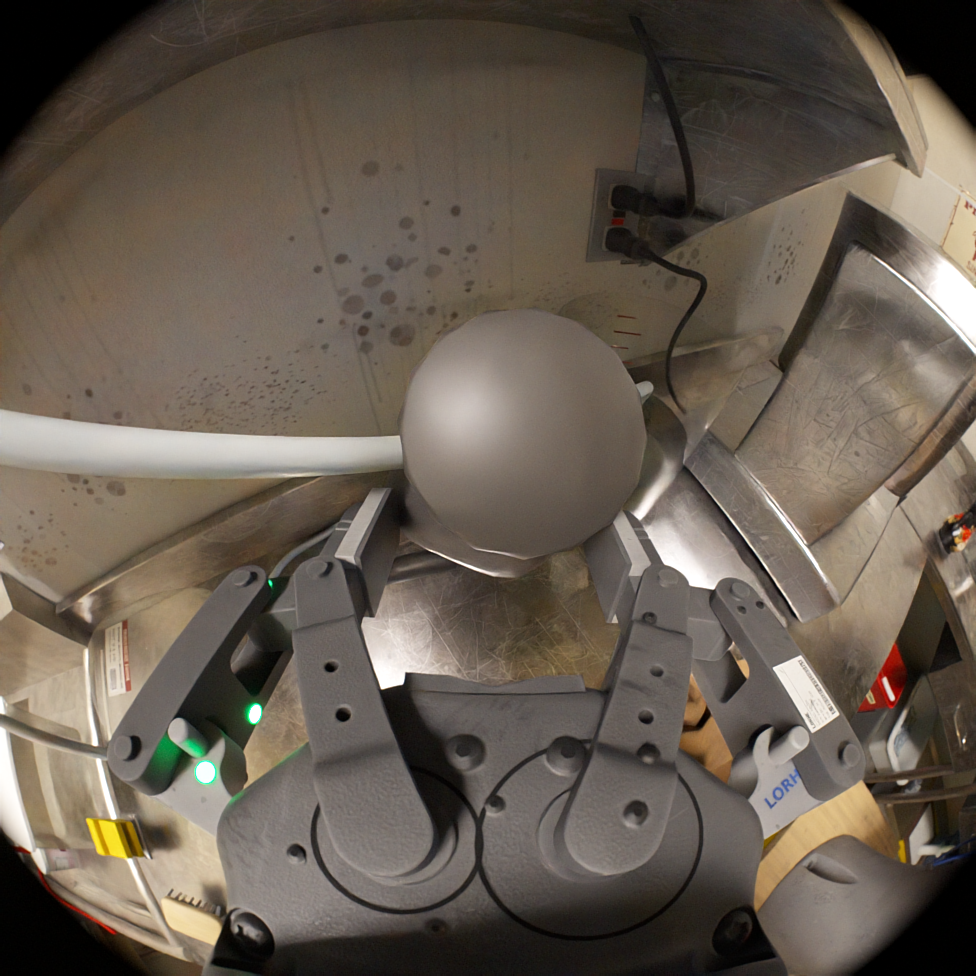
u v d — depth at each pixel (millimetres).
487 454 85
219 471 62
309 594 67
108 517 270
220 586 65
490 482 85
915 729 529
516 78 159
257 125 119
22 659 196
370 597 88
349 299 277
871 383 192
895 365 161
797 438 298
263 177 156
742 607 66
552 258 331
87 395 176
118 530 291
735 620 64
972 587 308
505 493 86
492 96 170
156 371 216
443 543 120
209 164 123
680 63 129
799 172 139
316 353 302
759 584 405
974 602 286
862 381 201
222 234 173
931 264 99
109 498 258
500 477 86
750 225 371
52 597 255
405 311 314
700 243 377
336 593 69
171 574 365
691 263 404
